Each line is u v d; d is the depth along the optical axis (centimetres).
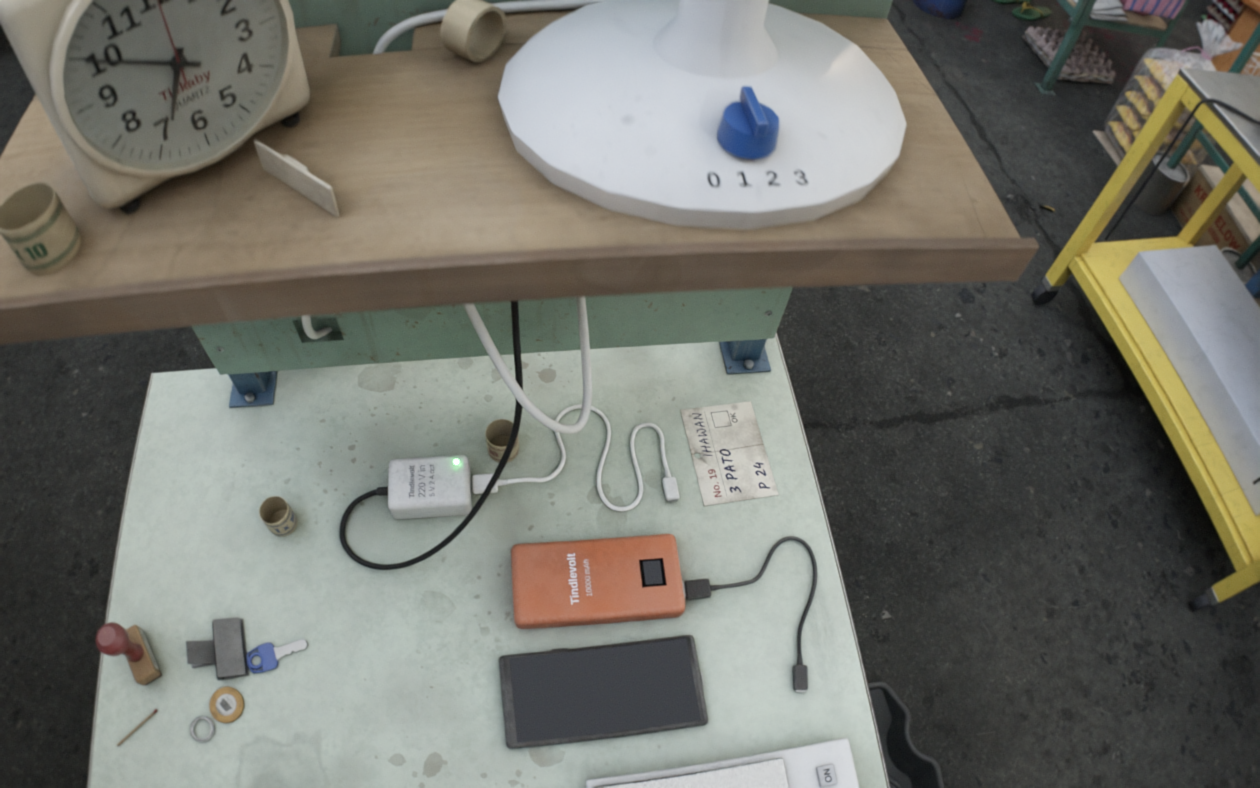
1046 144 231.8
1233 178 159.6
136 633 57.2
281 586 62.3
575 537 66.3
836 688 59.9
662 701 58.1
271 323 62.4
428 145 35.0
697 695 58.5
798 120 32.8
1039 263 200.2
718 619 62.9
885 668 138.8
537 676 58.7
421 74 38.1
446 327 65.8
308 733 55.8
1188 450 144.4
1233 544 133.0
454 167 34.2
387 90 37.3
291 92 33.7
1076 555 152.5
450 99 37.0
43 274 29.9
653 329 69.4
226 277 29.2
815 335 181.3
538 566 62.5
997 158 224.7
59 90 25.0
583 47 35.0
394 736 56.3
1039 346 183.8
